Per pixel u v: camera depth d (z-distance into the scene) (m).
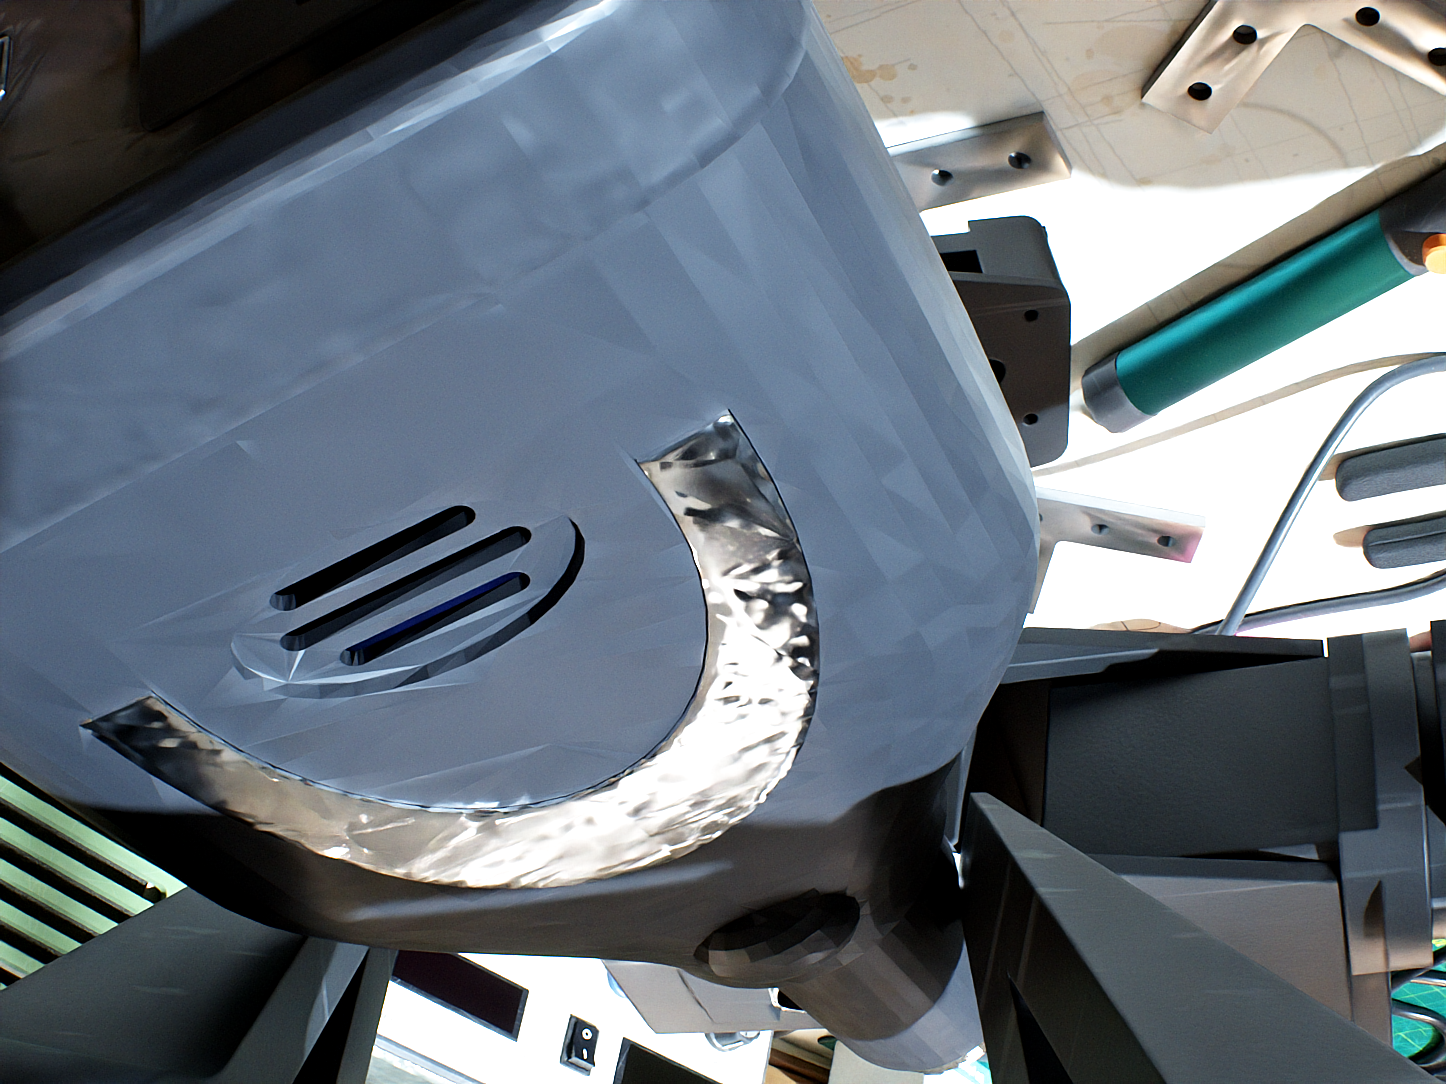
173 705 0.100
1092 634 0.256
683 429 0.092
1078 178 0.450
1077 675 0.260
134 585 0.092
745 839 0.125
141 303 0.077
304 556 0.093
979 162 0.447
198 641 0.096
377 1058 0.695
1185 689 0.252
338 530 0.092
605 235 0.082
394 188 0.076
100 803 0.108
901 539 0.105
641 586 0.101
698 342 0.088
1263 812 0.234
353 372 0.084
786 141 0.084
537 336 0.085
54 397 0.080
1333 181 0.433
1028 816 0.286
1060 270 0.477
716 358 0.090
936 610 0.111
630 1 0.073
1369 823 0.224
